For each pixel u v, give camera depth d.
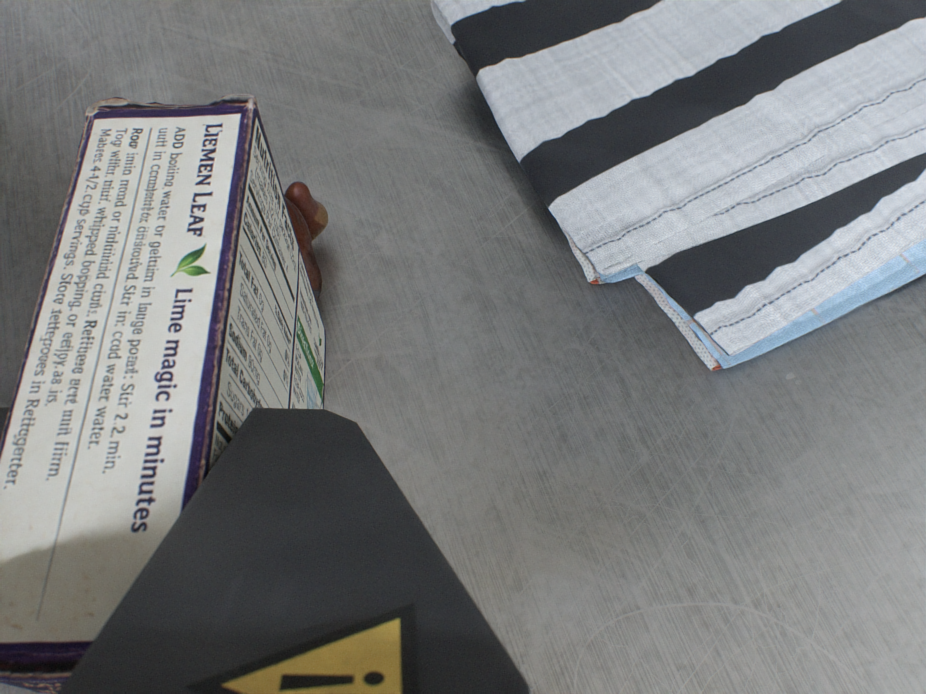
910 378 0.288
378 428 0.283
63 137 0.355
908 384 0.287
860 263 0.303
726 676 0.241
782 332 0.293
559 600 0.253
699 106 0.336
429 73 0.369
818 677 0.241
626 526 0.264
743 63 0.345
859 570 0.256
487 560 0.260
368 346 0.300
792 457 0.275
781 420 0.281
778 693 0.239
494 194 0.334
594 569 0.258
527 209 0.330
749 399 0.286
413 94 0.363
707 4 0.363
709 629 0.248
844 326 0.299
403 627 0.067
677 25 0.359
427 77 0.368
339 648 0.064
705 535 0.262
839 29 0.351
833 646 0.245
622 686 0.241
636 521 0.265
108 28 0.389
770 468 0.273
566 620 0.250
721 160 0.322
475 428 0.283
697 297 0.294
